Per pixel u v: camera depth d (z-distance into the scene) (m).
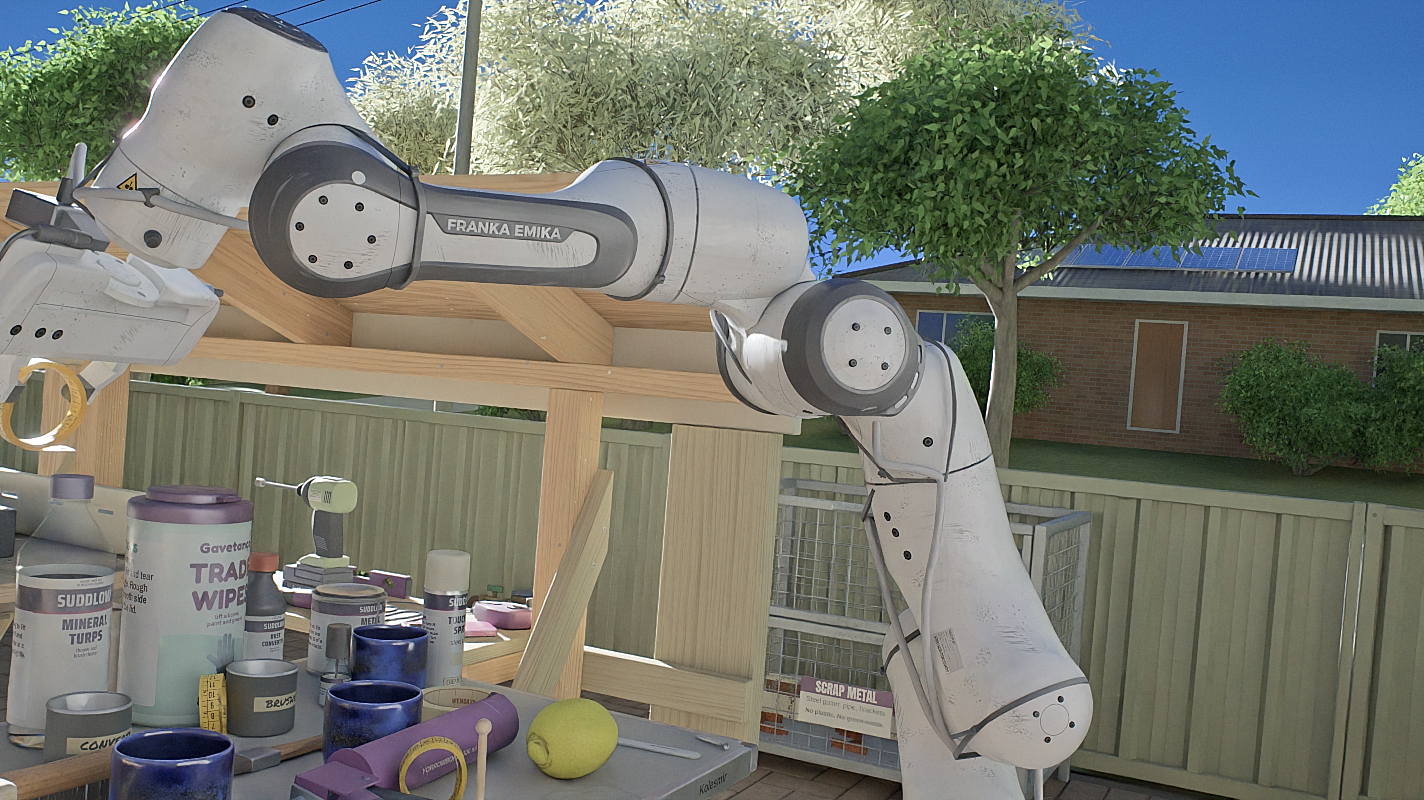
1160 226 14.451
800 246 0.956
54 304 0.798
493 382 2.159
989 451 1.020
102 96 22.295
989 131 13.362
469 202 0.802
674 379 1.990
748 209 0.933
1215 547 3.466
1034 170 13.218
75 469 2.670
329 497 2.257
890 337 0.910
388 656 1.324
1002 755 0.952
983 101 14.079
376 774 1.000
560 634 2.002
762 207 0.941
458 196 0.799
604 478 2.112
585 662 2.138
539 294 1.968
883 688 3.904
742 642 2.040
